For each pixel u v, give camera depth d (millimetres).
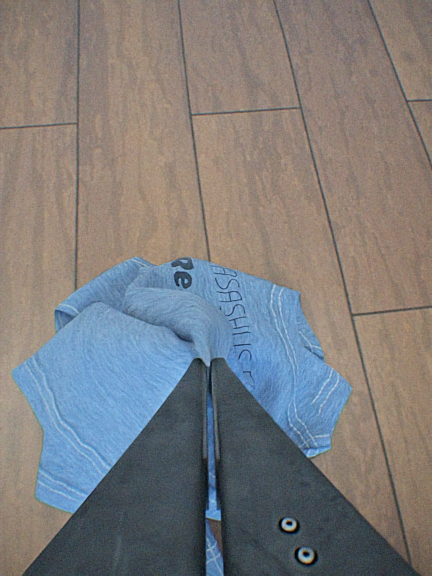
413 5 416
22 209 319
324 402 271
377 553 77
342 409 273
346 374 281
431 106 368
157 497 93
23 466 255
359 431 268
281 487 95
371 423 270
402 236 320
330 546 79
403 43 396
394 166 343
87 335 228
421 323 295
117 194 326
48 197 323
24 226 314
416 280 307
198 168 337
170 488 96
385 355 286
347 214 325
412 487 257
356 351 287
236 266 307
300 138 351
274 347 257
